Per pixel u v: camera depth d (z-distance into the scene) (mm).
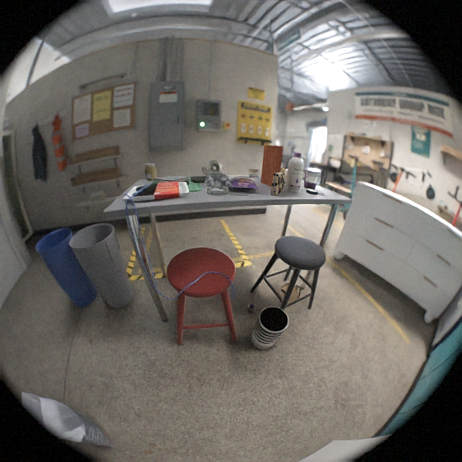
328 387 402
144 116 1354
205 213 2119
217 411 376
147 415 302
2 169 421
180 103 1290
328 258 1387
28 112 596
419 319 474
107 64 843
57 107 846
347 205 2282
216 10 1222
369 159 2230
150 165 771
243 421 325
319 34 1419
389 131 1562
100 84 948
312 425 232
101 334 631
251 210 2291
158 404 371
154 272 1178
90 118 1127
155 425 263
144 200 492
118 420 222
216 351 669
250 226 1974
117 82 1033
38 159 941
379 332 582
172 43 905
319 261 674
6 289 443
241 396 446
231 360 624
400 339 446
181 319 614
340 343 620
